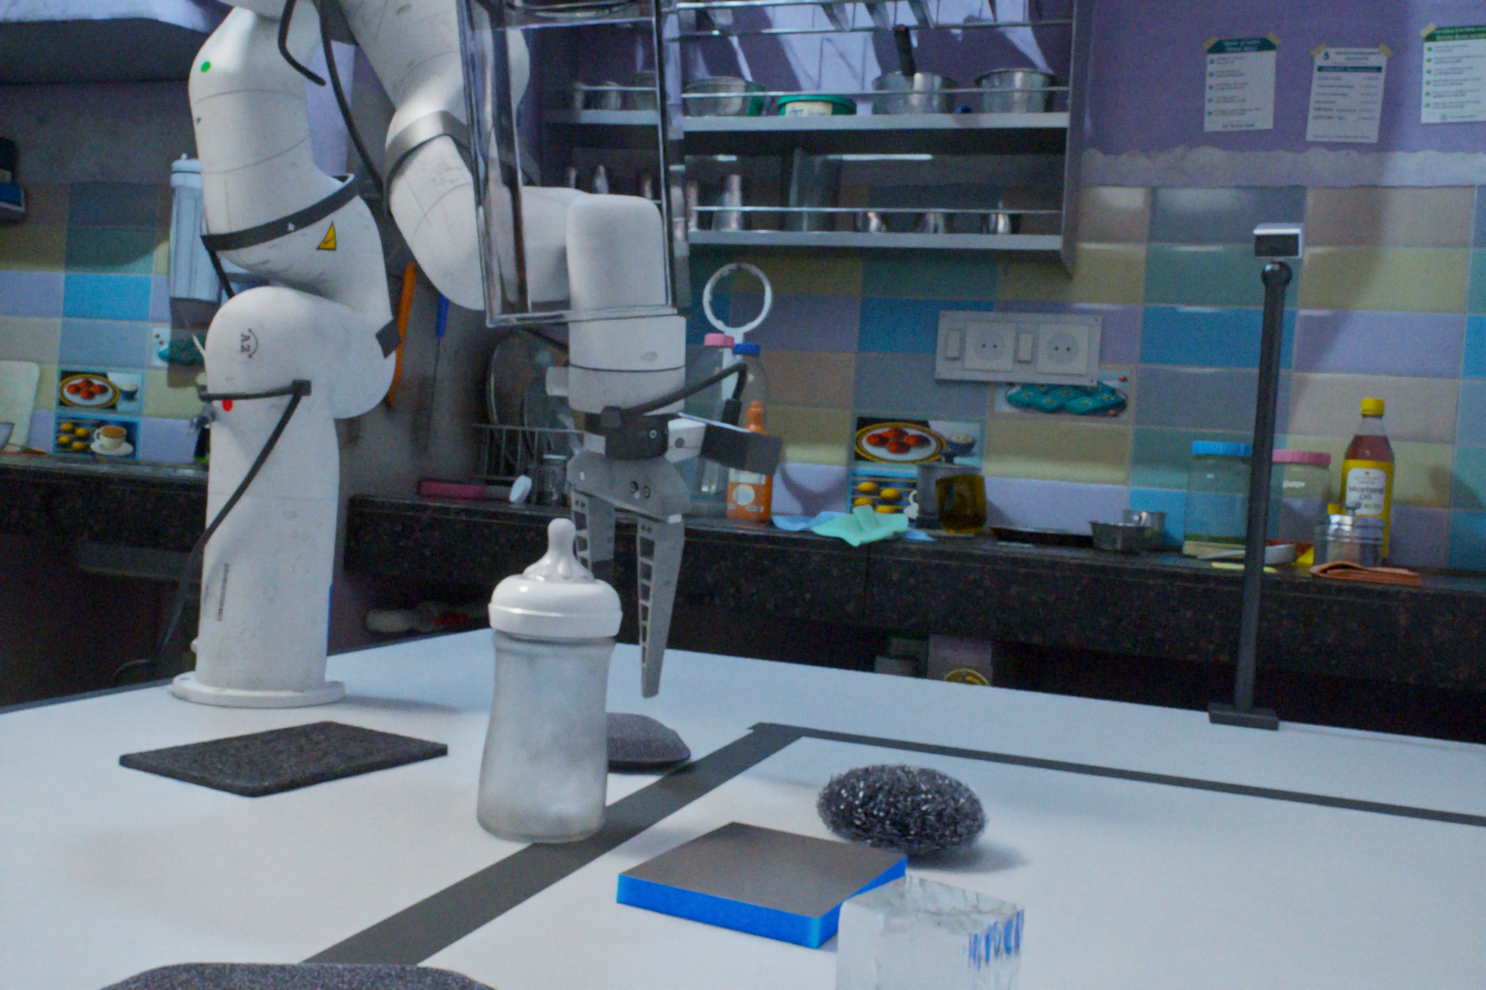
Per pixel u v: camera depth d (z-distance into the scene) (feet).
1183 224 7.229
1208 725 4.079
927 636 6.421
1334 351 6.987
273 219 3.337
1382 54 6.964
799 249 7.643
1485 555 6.755
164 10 8.194
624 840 2.348
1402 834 2.834
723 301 8.040
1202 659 5.383
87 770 2.557
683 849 2.162
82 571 8.651
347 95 6.439
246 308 3.277
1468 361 6.792
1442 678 5.113
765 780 2.897
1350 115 7.007
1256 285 7.110
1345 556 5.865
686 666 4.502
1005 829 2.627
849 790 2.388
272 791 2.483
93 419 9.497
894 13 7.462
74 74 9.423
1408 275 6.883
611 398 2.790
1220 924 2.125
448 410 7.481
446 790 2.607
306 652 3.377
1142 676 7.295
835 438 7.813
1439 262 6.840
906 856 2.223
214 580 3.324
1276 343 4.141
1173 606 5.421
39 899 1.845
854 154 7.777
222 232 3.349
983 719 3.886
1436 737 6.844
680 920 1.954
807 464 7.870
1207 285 7.186
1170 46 7.296
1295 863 2.532
